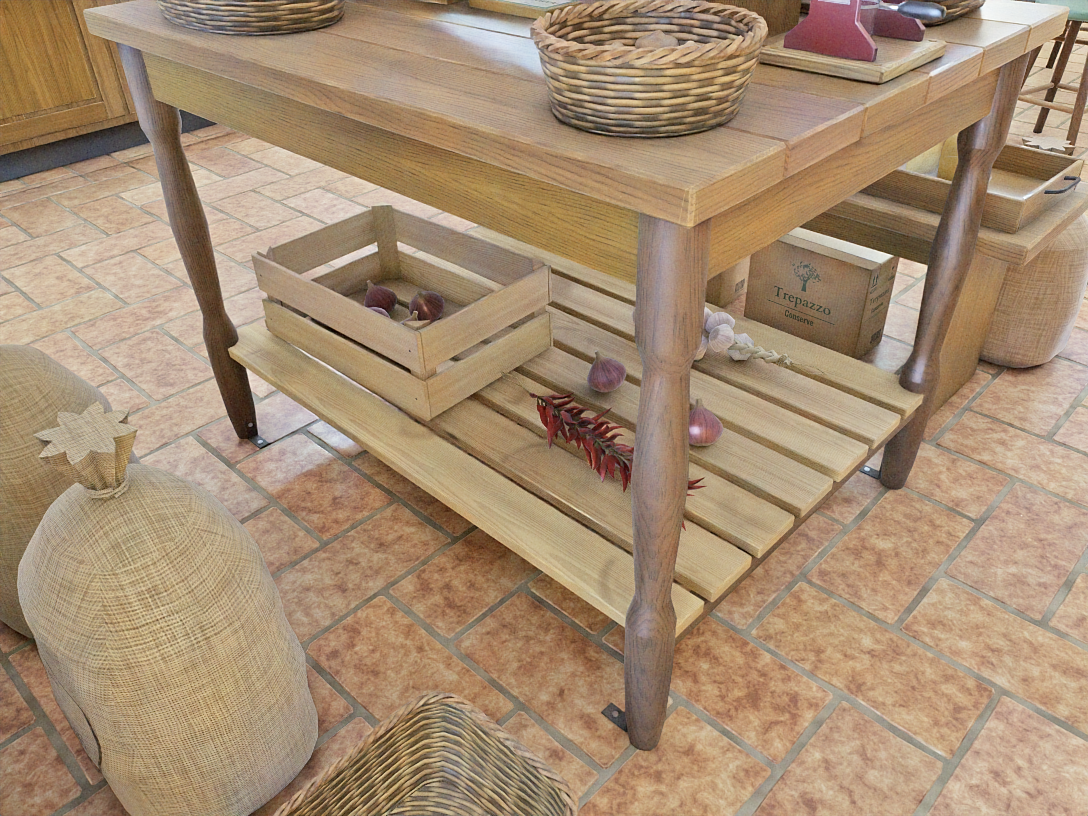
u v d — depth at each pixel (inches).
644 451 33.81
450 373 54.38
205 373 75.82
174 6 45.13
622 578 43.53
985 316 67.39
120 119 121.67
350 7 48.93
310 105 40.93
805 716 46.31
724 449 51.69
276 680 39.52
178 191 56.15
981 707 46.43
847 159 35.69
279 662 39.84
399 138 37.18
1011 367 72.81
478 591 54.24
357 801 41.12
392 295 63.93
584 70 28.14
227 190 111.14
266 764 40.58
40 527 37.47
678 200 26.21
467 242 62.28
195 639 35.88
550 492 49.03
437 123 32.57
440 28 43.91
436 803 42.68
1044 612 51.61
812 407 54.88
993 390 70.18
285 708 40.40
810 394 56.04
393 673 49.37
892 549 56.12
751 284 77.91
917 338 54.53
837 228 67.90
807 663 49.09
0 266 94.74
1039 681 47.66
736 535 45.84
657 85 27.78
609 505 47.97
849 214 60.04
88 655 35.14
